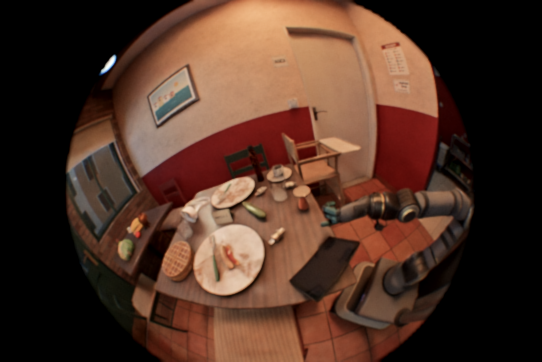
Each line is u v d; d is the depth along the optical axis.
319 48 0.649
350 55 0.637
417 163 0.630
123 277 0.417
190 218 0.552
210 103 0.882
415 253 0.165
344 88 0.915
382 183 1.320
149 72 0.465
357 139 1.262
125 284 0.389
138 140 0.890
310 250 0.322
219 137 1.077
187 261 0.331
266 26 0.441
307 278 0.235
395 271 0.225
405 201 0.153
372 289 0.267
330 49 0.637
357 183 1.516
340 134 1.231
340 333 0.327
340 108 1.057
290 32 0.535
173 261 0.337
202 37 0.420
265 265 0.320
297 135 1.129
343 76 0.829
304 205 0.436
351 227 1.044
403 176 0.886
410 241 0.590
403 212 0.153
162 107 0.764
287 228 0.413
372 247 0.785
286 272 0.287
